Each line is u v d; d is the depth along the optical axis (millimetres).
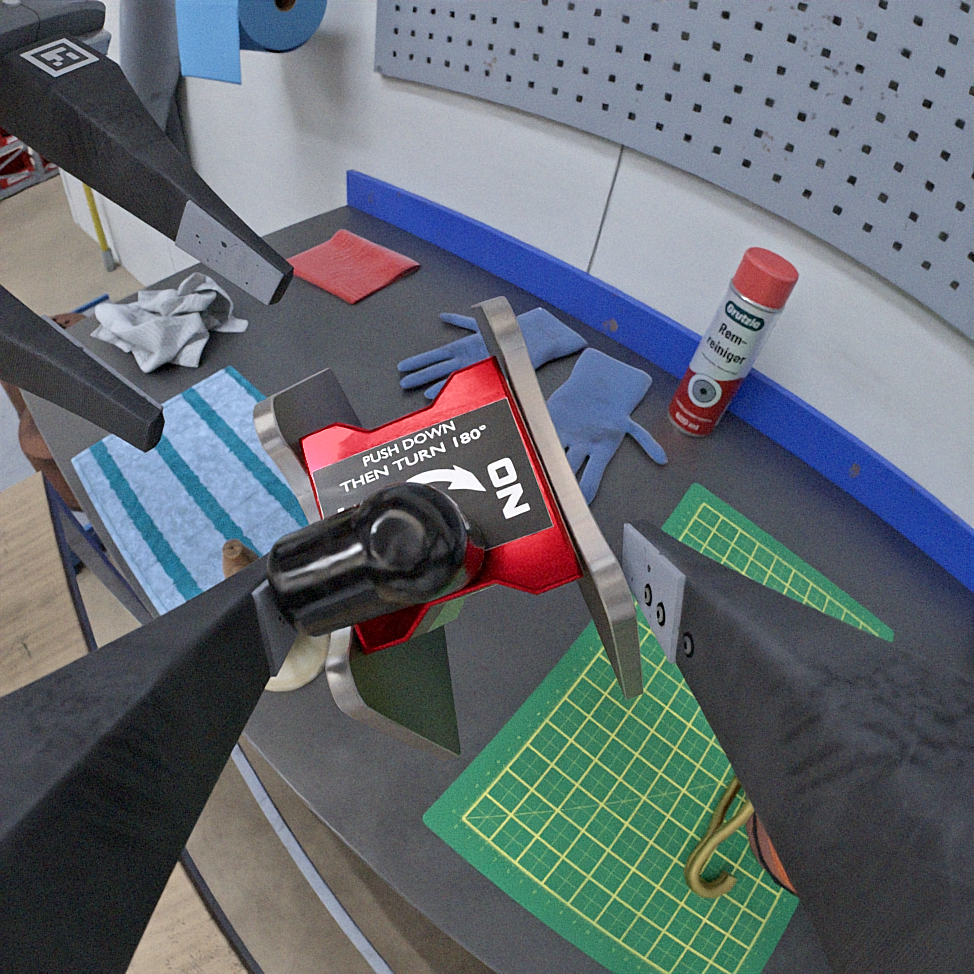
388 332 680
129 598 812
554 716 396
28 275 2249
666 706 408
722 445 621
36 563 496
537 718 393
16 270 2281
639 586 87
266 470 512
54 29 84
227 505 481
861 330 512
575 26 500
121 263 2328
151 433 81
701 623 62
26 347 67
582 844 333
